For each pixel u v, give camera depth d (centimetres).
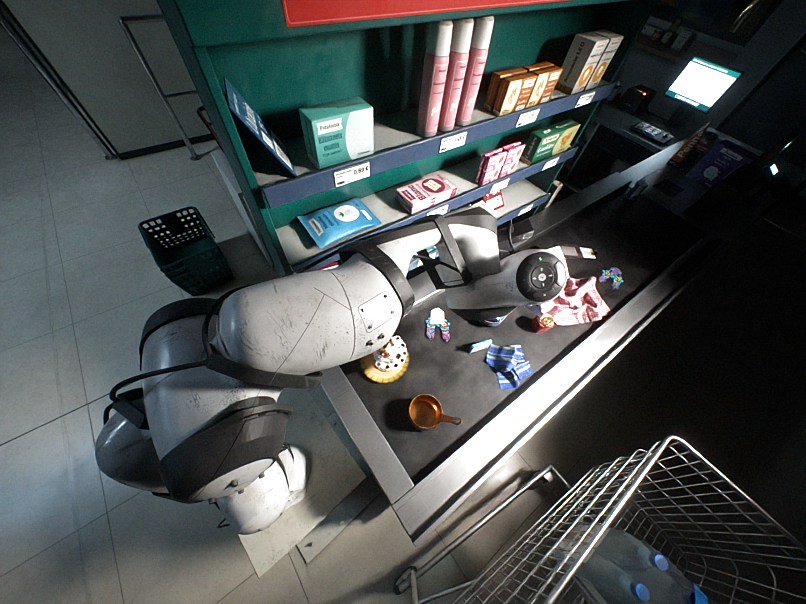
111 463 28.1
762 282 247.4
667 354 200.1
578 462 157.7
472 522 139.3
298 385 27.3
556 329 99.9
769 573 138.2
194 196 245.9
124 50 219.4
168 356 26.9
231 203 245.0
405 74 60.2
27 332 170.9
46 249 203.9
